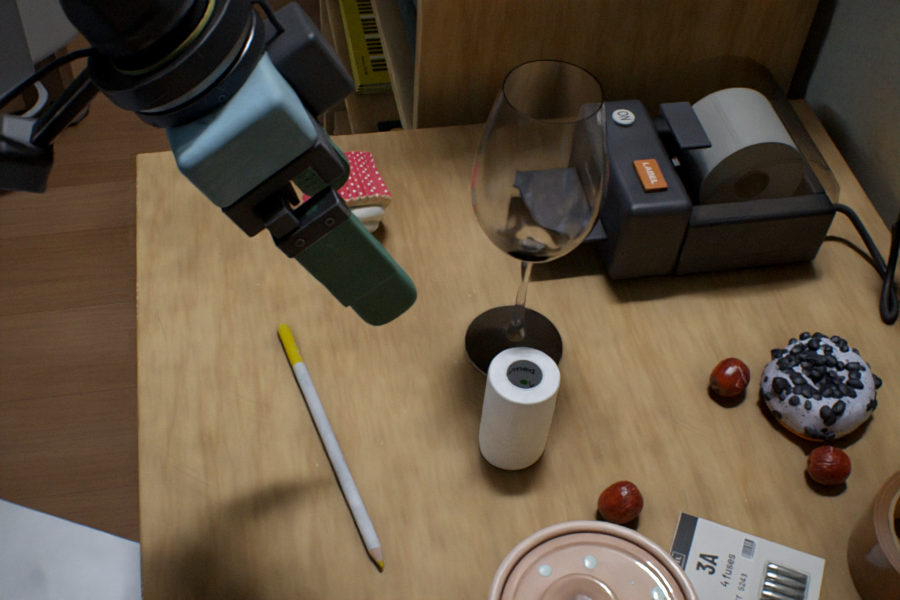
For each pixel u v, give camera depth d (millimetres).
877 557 622
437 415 720
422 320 773
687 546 663
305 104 444
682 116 779
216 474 680
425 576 642
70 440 1731
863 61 911
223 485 675
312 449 696
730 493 691
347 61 1684
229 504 666
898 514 680
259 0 418
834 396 708
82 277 1963
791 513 684
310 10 2557
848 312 802
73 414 1765
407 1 1101
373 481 683
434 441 706
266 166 416
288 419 711
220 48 393
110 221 2061
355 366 743
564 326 777
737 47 953
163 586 627
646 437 717
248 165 412
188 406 713
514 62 918
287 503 669
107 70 415
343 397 725
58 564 830
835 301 808
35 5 1868
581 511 677
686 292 806
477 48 899
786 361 727
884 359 773
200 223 824
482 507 675
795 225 787
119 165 2166
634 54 937
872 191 922
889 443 724
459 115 951
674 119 776
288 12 438
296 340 755
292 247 435
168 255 801
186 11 390
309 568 641
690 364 760
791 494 693
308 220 430
